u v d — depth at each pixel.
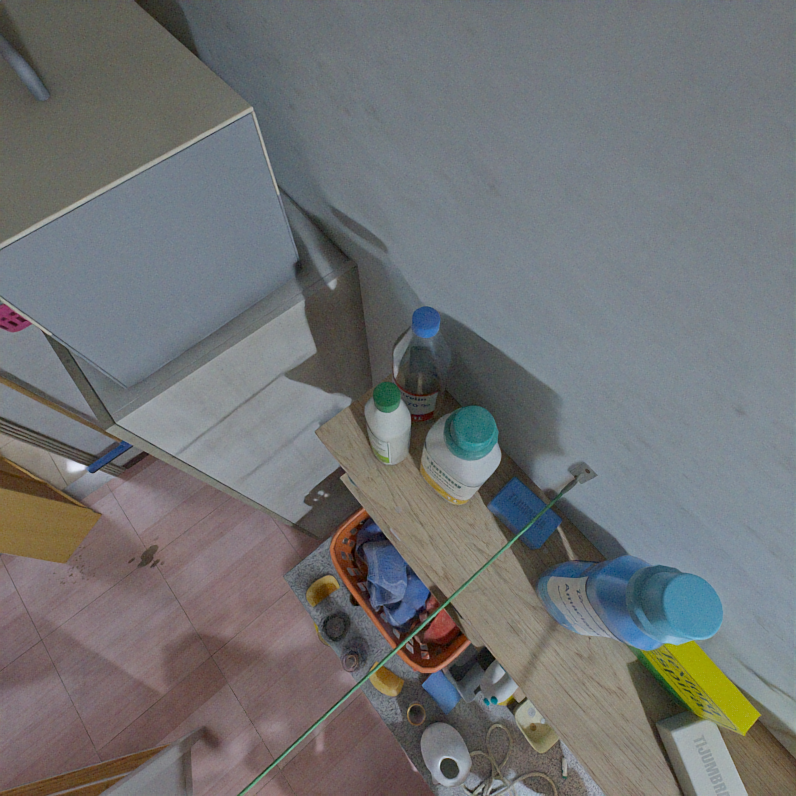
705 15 0.203
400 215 0.528
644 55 0.231
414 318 0.515
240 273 0.637
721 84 0.213
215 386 0.723
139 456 2.504
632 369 0.379
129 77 0.492
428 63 0.350
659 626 0.373
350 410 0.749
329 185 0.634
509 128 0.327
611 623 0.438
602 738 0.584
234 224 0.570
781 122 0.204
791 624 0.419
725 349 0.298
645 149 0.260
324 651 2.204
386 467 0.714
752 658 0.512
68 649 2.194
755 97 0.206
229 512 2.445
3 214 0.420
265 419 0.923
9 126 0.462
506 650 0.621
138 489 2.484
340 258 0.740
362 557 1.380
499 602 0.643
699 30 0.207
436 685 1.378
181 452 0.801
